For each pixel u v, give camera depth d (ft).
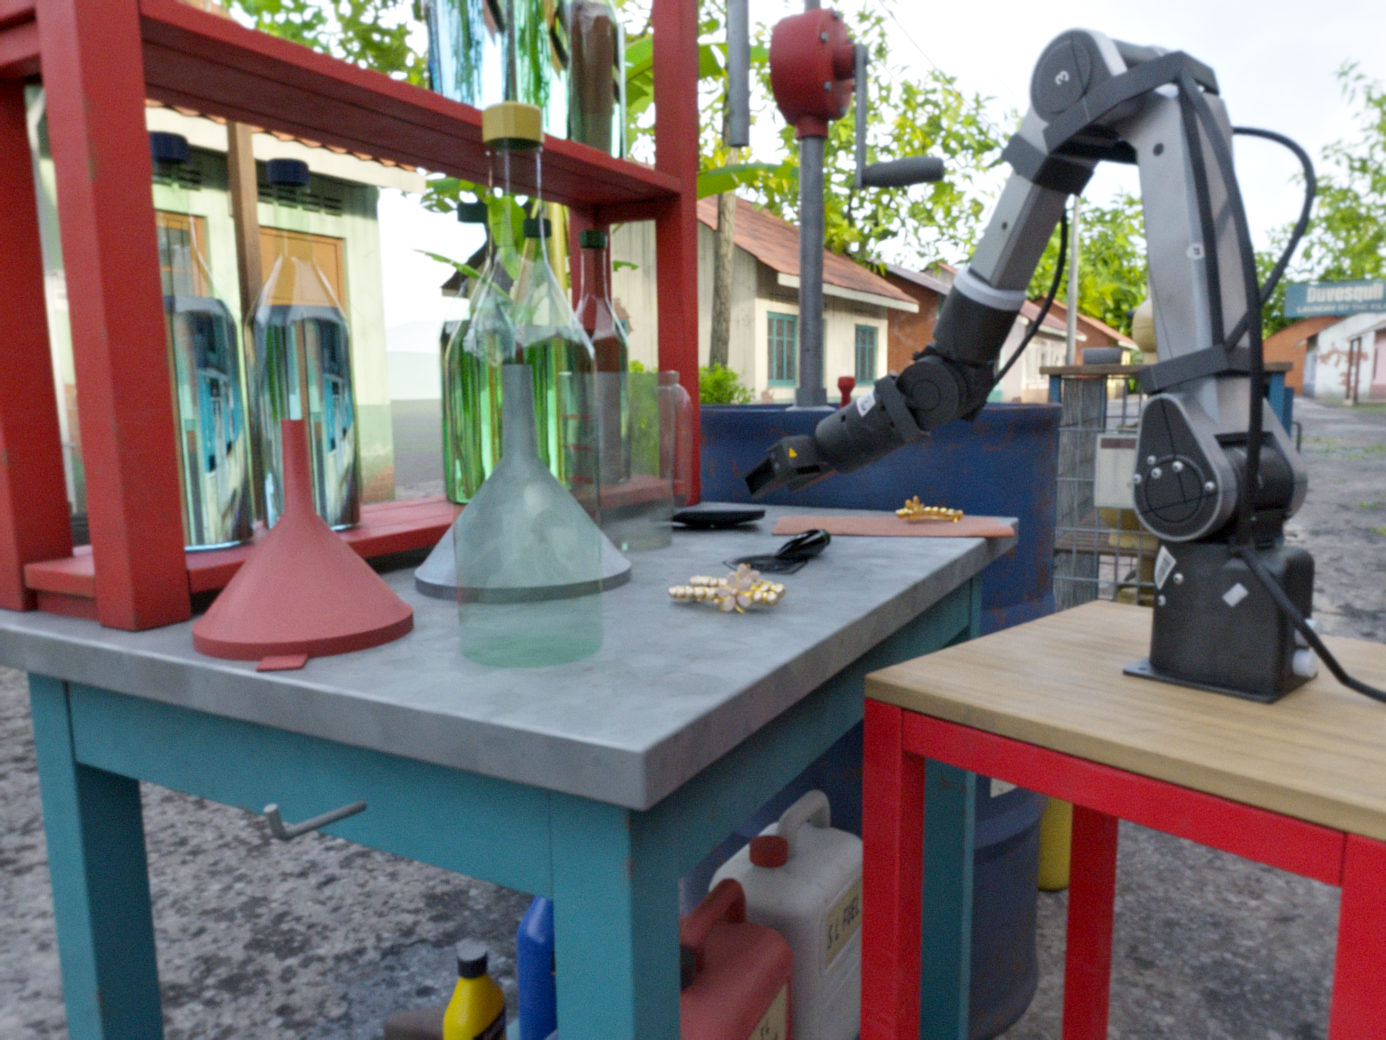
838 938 3.464
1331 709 1.897
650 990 1.652
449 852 1.770
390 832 1.838
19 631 2.139
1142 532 7.781
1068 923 2.945
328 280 25.345
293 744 1.938
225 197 22.431
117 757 2.240
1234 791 1.610
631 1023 1.613
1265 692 1.962
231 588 1.951
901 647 2.832
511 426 2.508
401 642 1.978
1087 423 9.896
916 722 2.076
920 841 2.200
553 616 2.188
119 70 1.977
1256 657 1.977
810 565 2.770
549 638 1.996
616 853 1.580
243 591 1.922
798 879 3.361
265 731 1.974
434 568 2.442
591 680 1.707
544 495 2.482
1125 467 7.742
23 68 2.105
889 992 2.204
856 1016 3.682
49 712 2.341
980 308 2.526
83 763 2.315
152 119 19.138
